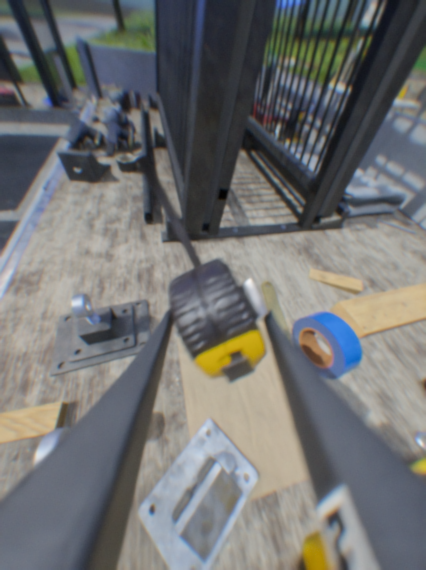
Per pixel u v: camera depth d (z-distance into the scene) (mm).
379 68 433
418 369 482
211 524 283
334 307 548
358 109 487
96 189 828
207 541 277
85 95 3277
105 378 404
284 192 973
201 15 316
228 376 100
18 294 500
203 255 650
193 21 483
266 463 347
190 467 330
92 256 601
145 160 114
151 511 302
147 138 1234
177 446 350
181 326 94
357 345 370
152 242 664
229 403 397
